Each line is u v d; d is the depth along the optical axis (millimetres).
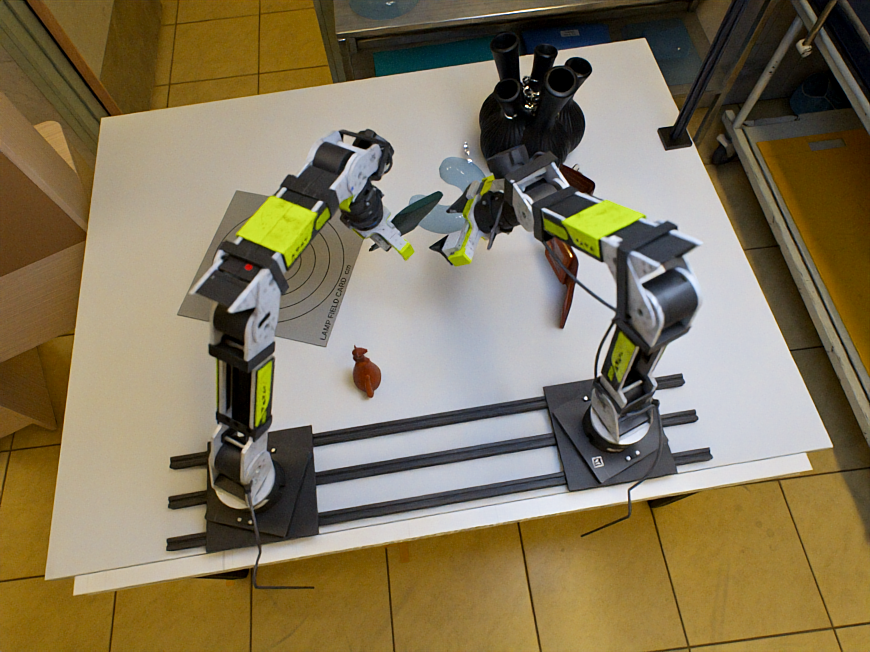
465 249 894
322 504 976
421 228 1207
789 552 1703
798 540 1716
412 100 1363
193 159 1314
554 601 1674
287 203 714
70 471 1018
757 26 1625
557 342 1084
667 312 618
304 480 968
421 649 1636
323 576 1729
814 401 1892
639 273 612
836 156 1987
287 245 677
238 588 1724
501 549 1740
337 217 1223
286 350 1101
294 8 2836
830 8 1499
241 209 1243
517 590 1690
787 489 1778
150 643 1672
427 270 1163
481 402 1040
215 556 951
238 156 1312
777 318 2023
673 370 1051
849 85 1503
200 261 1195
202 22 2820
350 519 945
